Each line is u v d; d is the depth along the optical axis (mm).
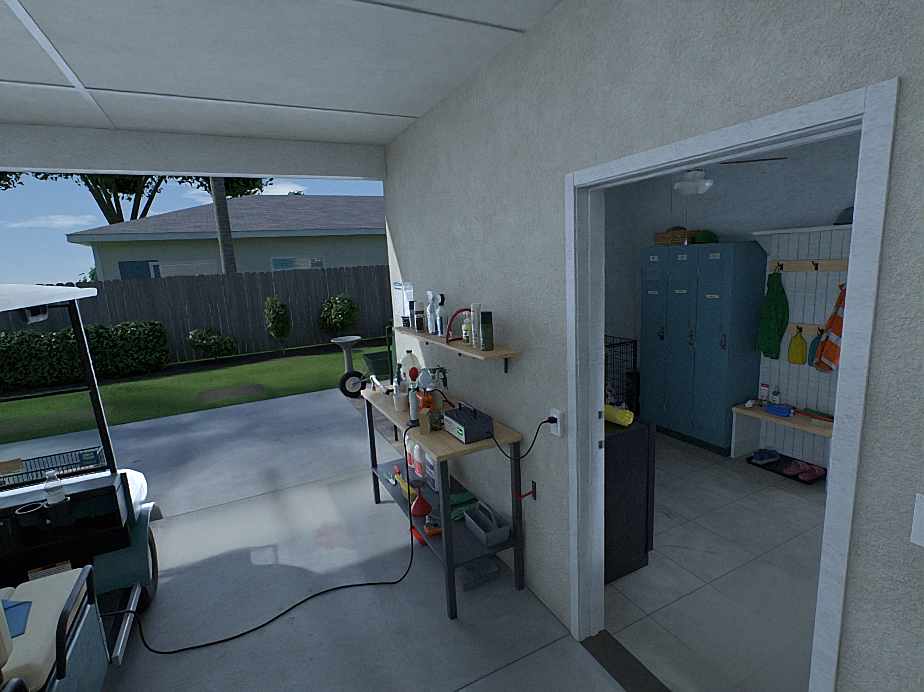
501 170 2268
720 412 3946
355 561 2868
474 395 2855
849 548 1120
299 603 2526
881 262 1000
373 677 2054
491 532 2425
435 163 2925
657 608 2357
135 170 3025
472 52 2140
